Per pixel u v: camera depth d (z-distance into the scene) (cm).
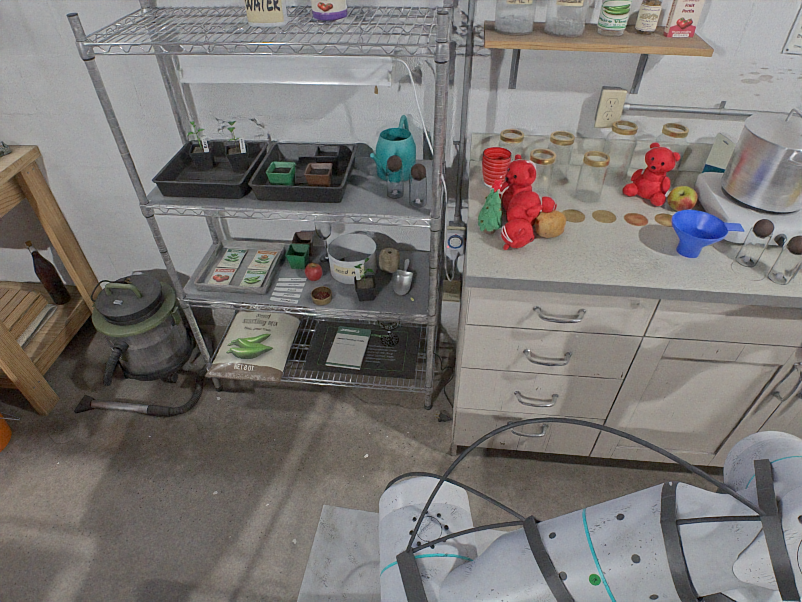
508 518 171.1
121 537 167.6
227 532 168.8
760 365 138.3
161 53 119.6
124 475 184.4
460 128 161.4
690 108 147.2
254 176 150.3
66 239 208.1
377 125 165.5
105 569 159.9
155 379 209.7
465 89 152.3
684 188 140.9
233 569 160.0
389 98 159.1
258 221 197.1
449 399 207.9
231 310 233.1
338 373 218.8
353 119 165.1
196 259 214.3
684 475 181.0
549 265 126.9
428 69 151.8
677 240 134.0
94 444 194.1
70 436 196.8
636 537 46.4
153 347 200.0
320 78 137.4
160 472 185.3
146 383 216.0
